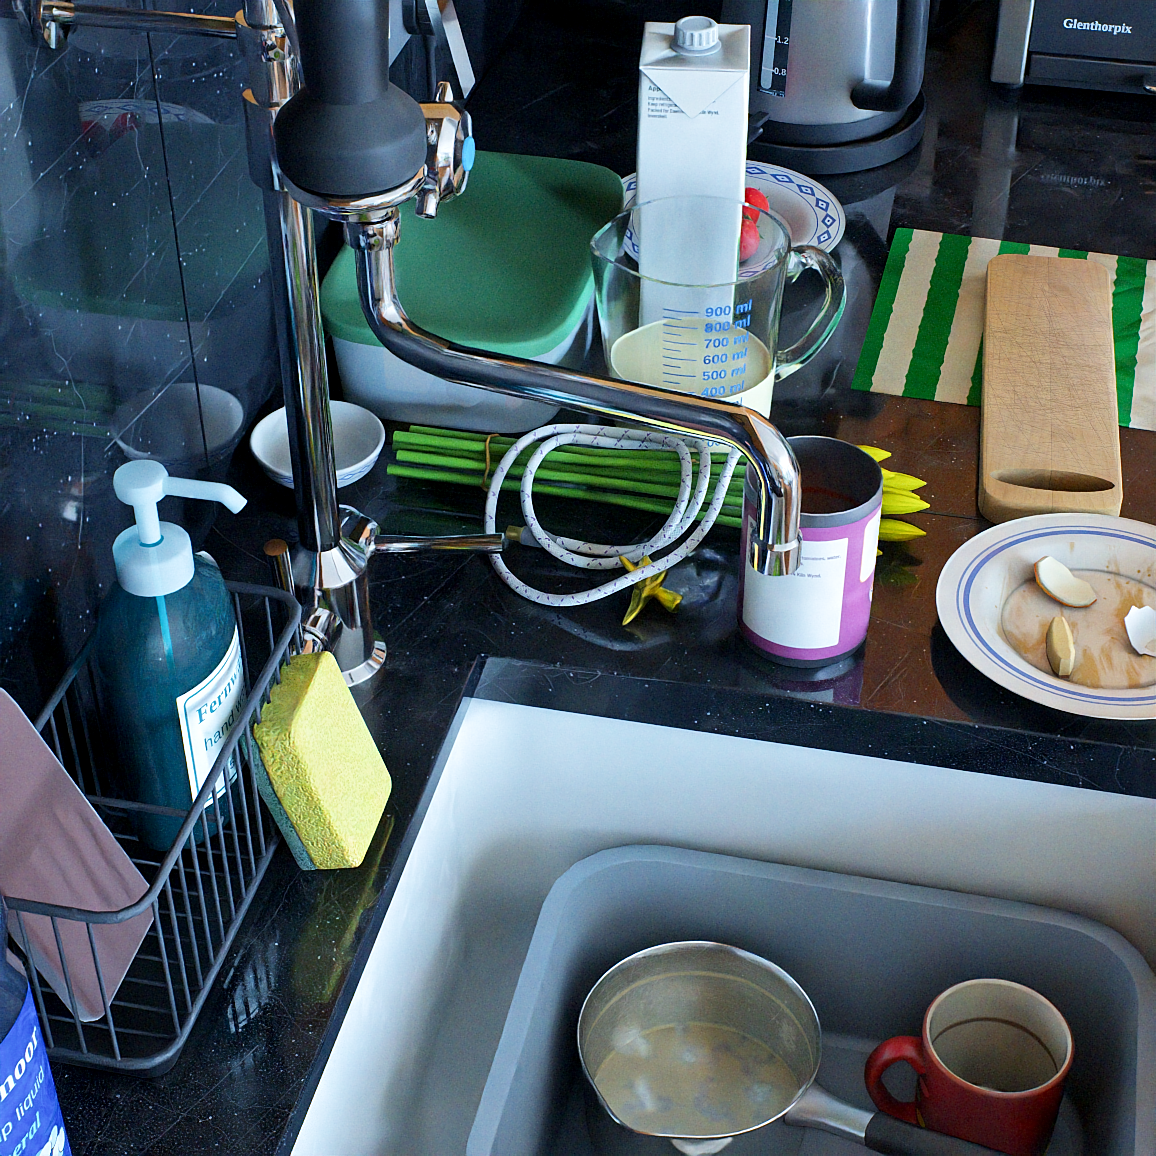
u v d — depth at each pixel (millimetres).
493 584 1244
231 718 1030
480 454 1307
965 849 1215
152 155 1122
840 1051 1283
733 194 1356
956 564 1229
